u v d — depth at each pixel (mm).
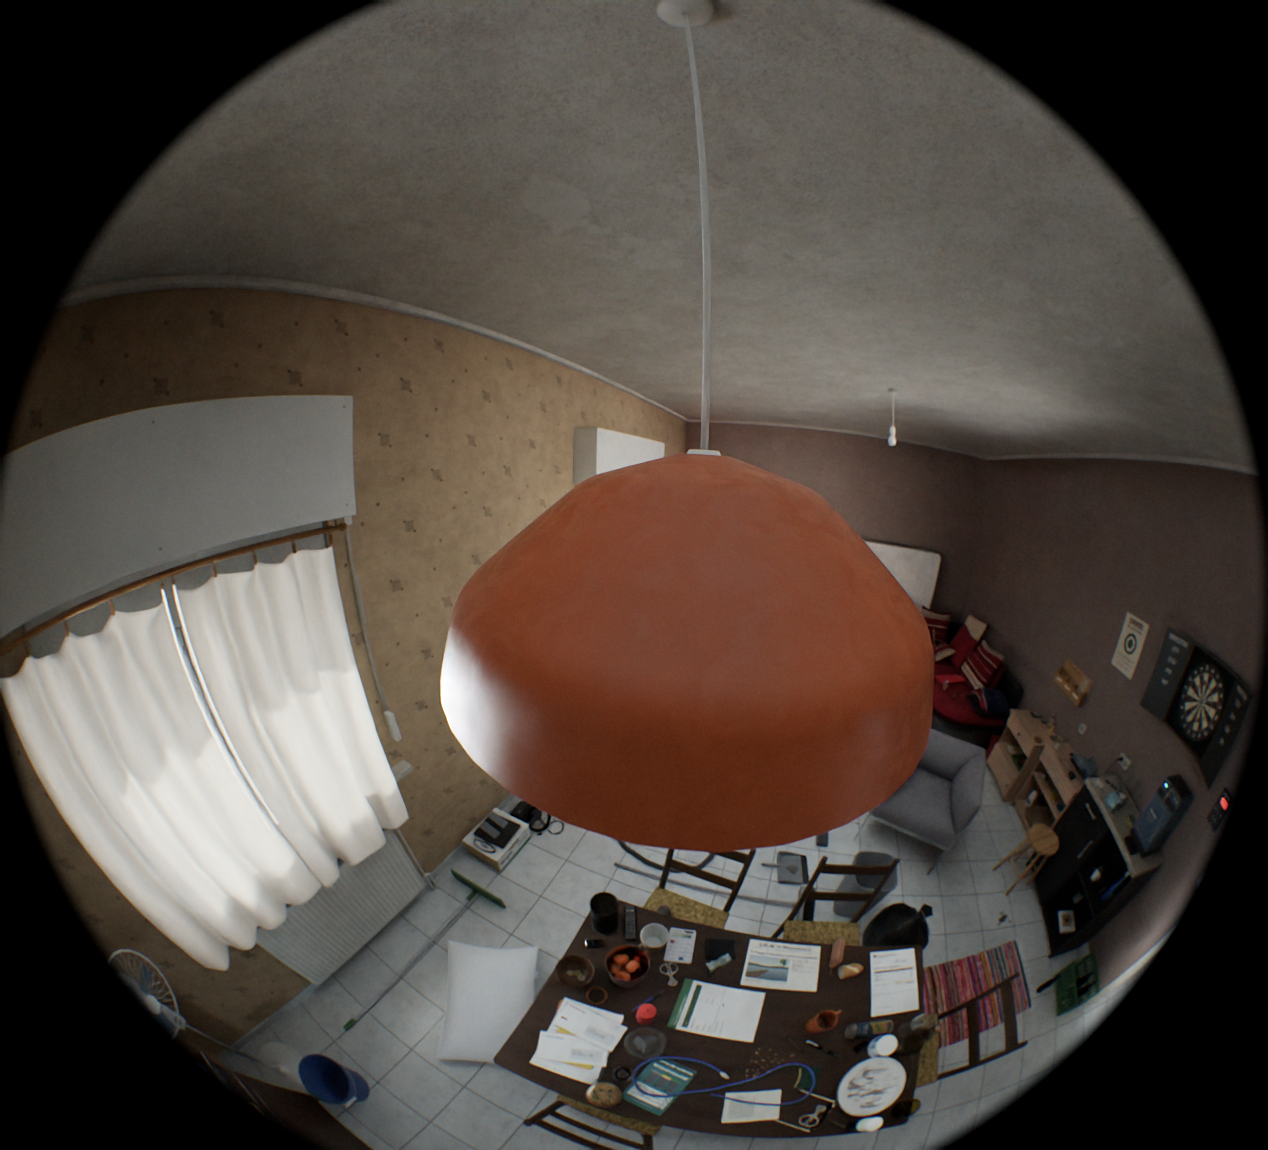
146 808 339
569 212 719
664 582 173
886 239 610
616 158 493
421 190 500
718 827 135
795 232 721
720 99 277
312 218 429
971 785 1578
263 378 758
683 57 174
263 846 725
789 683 142
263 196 244
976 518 3876
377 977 1000
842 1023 565
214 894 469
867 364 1747
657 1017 720
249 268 477
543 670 162
